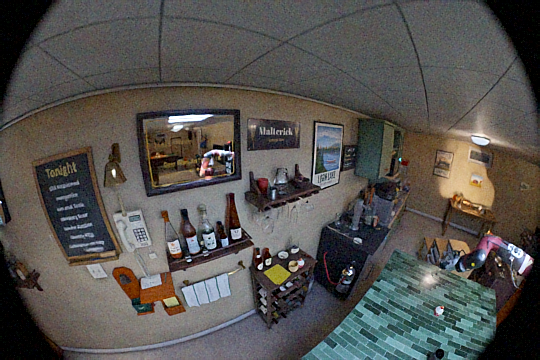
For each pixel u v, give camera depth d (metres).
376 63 0.401
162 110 0.646
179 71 0.517
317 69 0.565
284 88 0.923
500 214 1.069
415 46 0.222
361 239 1.453
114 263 0.590
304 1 0.188
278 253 1.390
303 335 1.145
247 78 0.719
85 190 0.461
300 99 1.130
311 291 1.736
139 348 0.643
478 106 0.312
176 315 0.889
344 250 1.480
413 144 3.228
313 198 1.494
